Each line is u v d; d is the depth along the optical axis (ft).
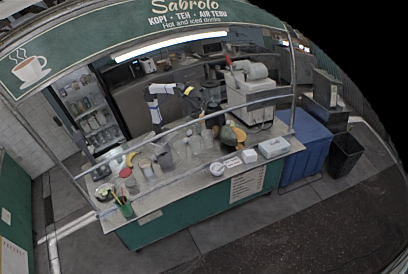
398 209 3.888
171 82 7.199
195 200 5.692
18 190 9.601
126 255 7.747
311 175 6.081
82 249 8.576
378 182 4.645
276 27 1.359
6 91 2.212
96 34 1.838
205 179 4.493
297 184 6.240
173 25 1.807
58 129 9.769
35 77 2.189
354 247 4.811
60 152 10.985
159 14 1.619
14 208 8.772
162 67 7.134
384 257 4.123
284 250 5.800
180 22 1.752
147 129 9.114
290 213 6.058
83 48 1.998
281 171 5.318
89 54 2.102
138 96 7.576
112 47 2.070
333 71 4.716
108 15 1.577
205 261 6.640
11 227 8.110
